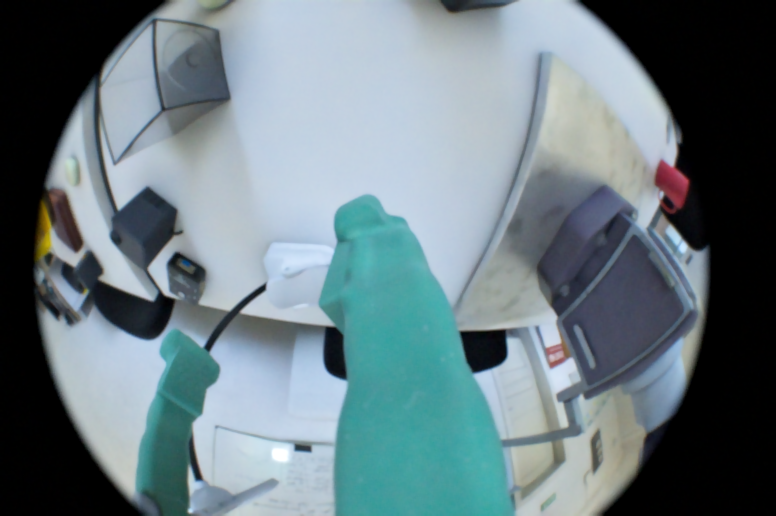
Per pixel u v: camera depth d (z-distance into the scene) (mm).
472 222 196
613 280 115
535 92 88
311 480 691
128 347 711
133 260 112
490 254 214
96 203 75
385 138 135
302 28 62
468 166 151
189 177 131
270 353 1251
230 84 83
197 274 206
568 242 167
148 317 245
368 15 59
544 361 1694
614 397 1195
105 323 644
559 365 1690
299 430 934
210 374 69
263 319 1421
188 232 176
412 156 146
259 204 167
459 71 91
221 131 110
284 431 899
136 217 100
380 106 116
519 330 2167
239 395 962
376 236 50
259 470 637
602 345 120
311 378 697
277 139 127
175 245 186
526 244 200
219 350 1120
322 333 848
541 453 958
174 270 184
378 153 144
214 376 71
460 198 175
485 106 110
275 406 1000
